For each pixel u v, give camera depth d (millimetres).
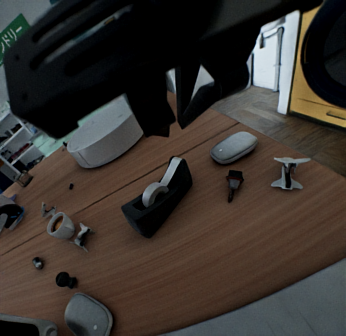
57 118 58
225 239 229
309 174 214
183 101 121
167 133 133
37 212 609
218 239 234
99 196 464
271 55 1312
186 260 239
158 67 56
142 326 205
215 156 320
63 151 954
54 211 531
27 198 775
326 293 126
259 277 175
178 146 432
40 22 53
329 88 779
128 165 492
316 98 910
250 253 198
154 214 280
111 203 418
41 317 290
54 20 52
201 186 314
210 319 166
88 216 431
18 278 407
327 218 170
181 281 222
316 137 943
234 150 297
